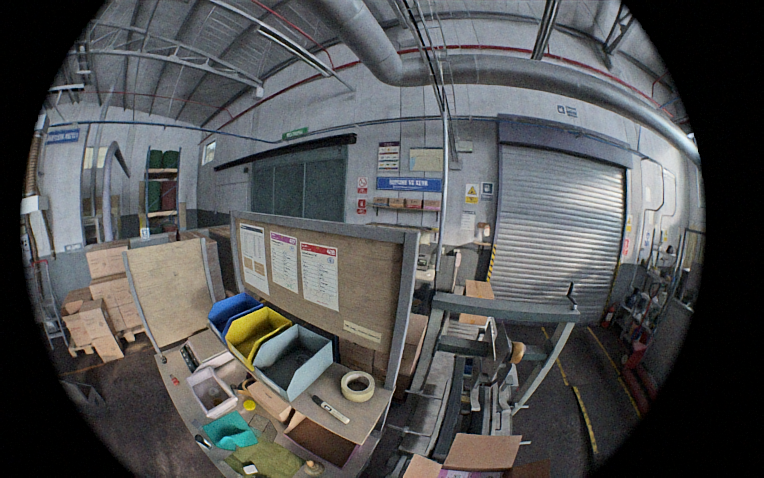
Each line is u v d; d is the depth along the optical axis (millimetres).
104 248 997
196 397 455
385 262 486
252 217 711
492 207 2459
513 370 966
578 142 1463
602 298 1421
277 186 4296
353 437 316
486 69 1060
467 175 2582
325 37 3093
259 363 507
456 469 249
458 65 1152
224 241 2708
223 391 611
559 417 515
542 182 2015
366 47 1016
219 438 327
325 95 3558
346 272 544
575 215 1766
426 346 883
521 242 2251
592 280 1582
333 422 364
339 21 744
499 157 2251
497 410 649
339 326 583
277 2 1847
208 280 1070
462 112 2464
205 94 4648
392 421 1104
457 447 323
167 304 778
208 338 883
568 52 1148
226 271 2819
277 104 4274
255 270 776
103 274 914
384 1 1998
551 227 1997
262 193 4614
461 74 1202
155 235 2127
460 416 1043
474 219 2601
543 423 570
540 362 597
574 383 778
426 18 2190
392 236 451
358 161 3377
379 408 425
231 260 2651
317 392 476
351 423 366
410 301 452
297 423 552
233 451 293
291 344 654
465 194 2628
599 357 838
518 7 1139
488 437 312
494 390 770
